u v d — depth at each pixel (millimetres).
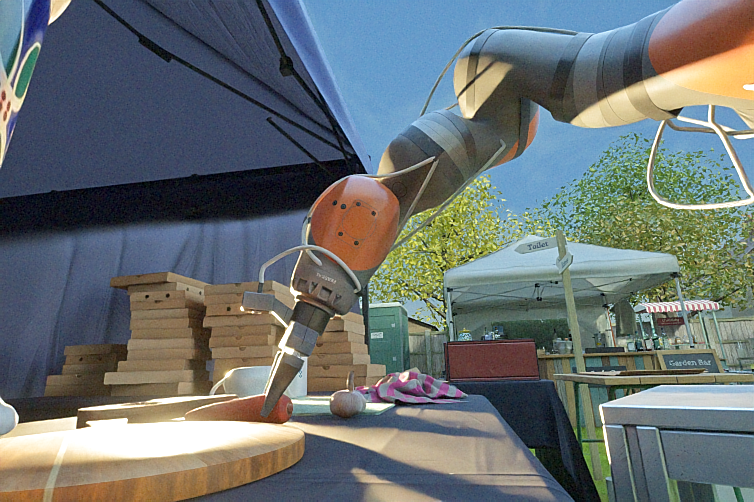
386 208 608
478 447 371
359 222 590
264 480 277
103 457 283
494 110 742
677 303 8668
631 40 545
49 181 2627
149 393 1672
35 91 2160
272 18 1484
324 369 1604
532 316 8739
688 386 590
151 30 1923
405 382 931
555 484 256
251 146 2339
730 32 428
